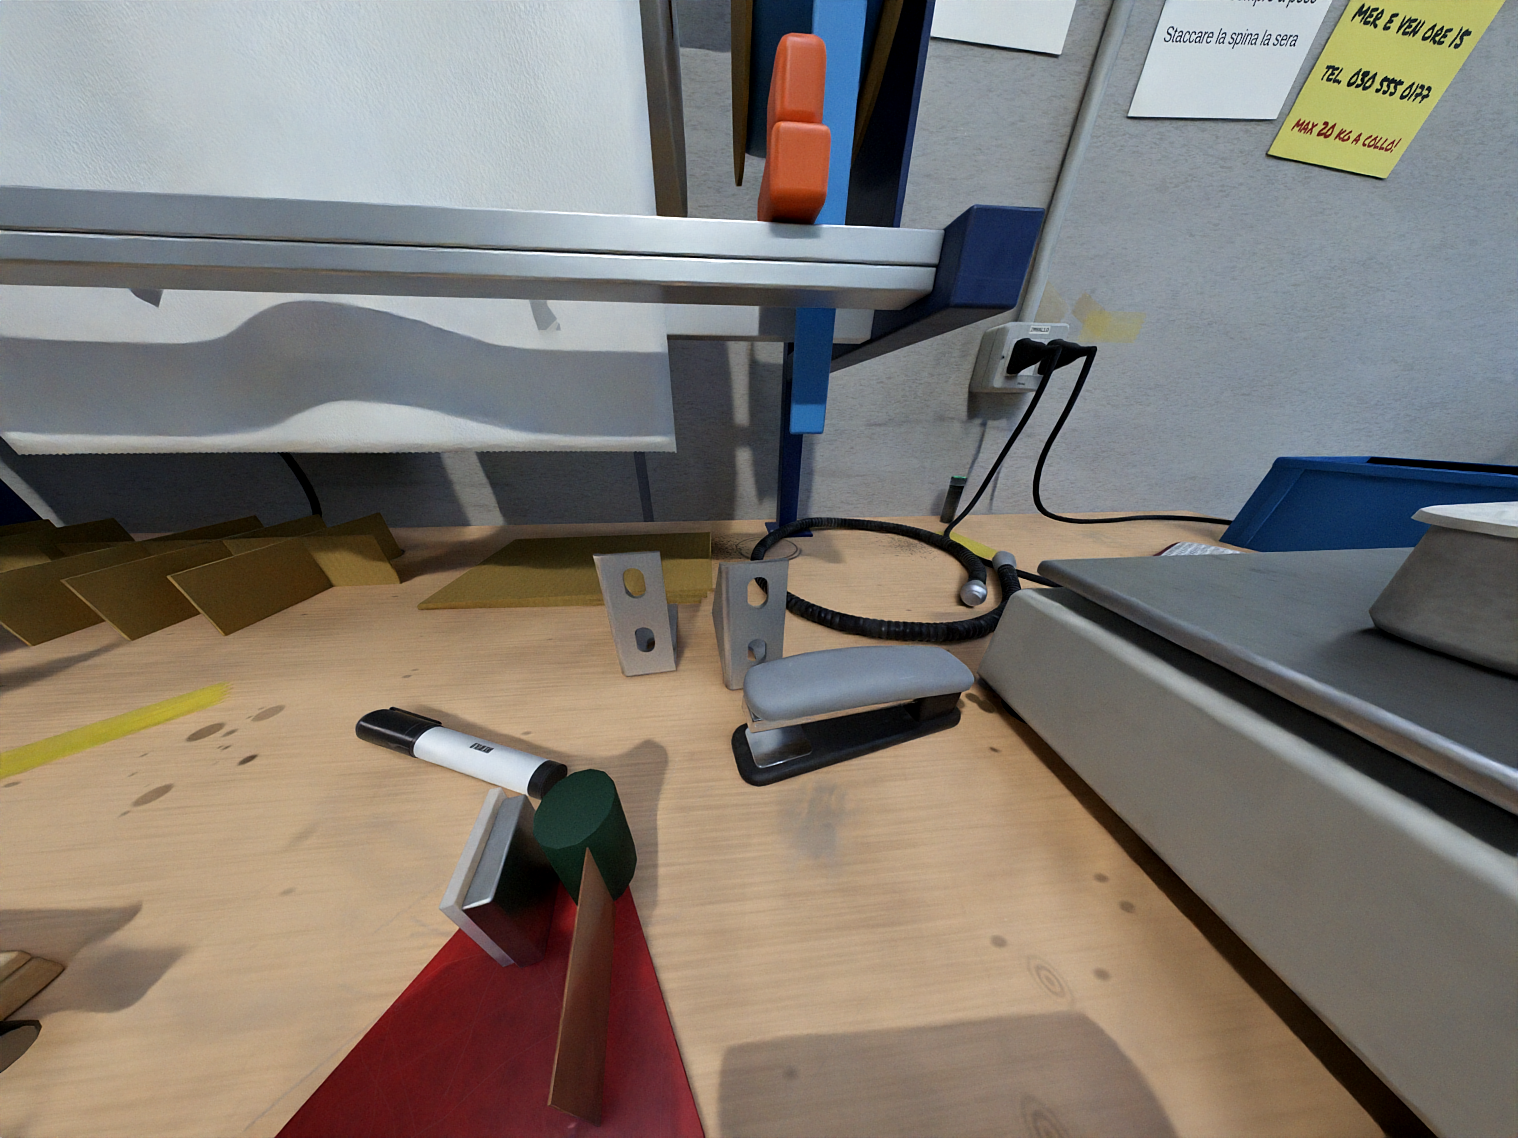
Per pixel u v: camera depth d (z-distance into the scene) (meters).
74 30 0.129
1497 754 0.079
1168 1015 0.108
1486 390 0.614
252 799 0.167
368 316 0.164
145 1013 0.108
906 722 0.200
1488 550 0.101
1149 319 0.513
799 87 0.109
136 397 0.182
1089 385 0.551
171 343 0.173
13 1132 0.090
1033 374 0.490
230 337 0.171
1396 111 0.425
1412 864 0.084
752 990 0.112
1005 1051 0.102
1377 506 0.386
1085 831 0.155
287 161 0.141
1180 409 0.583
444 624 0.305
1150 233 0.463
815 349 0.183
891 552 0.466
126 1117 0.092
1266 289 0.507
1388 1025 0.088
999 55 0.376
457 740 0.178
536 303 0.178
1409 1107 0.086
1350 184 0.457
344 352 0.167
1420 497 0.362
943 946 0.122
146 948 0.121
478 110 0.146
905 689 0.171
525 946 0.108
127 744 0.194
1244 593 0.149
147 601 0.290
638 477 0.558
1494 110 0.433
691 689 0.234
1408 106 0.423
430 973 0.114
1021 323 0.462
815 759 0.179
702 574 0.374
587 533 0.535
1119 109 0.404
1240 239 0.475
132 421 0.187
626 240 0.125
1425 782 0.092
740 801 0.167
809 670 0.168
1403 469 0.369
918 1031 0.105
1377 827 0.088
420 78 0.140
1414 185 0.463
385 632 0.294
